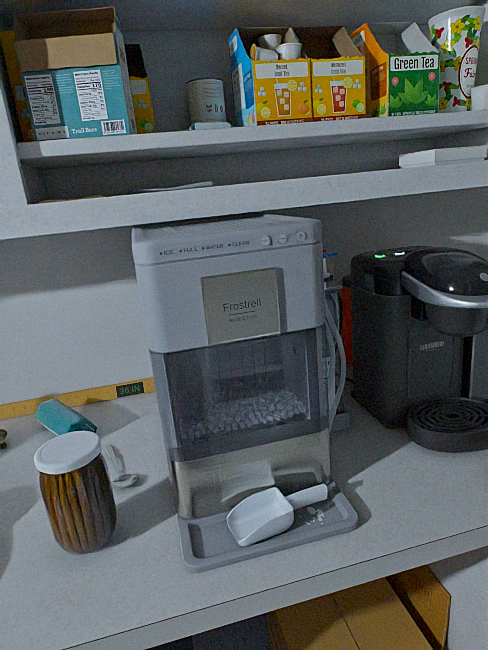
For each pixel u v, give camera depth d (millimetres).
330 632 1013
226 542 635
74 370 1103
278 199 801
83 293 1059
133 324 1108
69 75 709
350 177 822
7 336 1044
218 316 589
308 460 693
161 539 657
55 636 525
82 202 724
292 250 594
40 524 713
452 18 866
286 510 660
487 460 761
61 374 1098
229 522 662
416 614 1071
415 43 911
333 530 628
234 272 581
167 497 747
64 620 544
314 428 694
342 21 995
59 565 628
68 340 1080
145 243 550
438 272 719
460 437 762
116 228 1038
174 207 761
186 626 544
